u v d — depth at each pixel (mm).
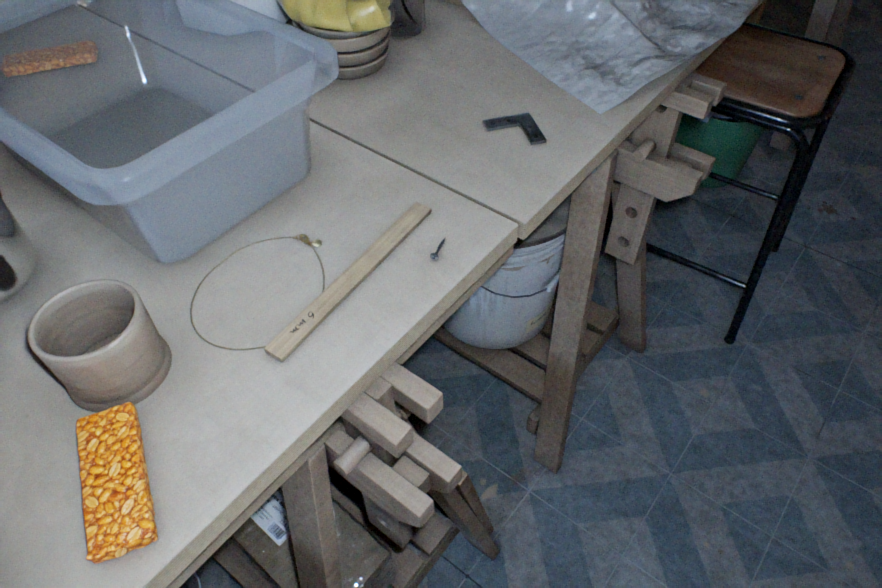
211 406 525
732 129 1806
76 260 639
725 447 1414
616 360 1572
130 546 442
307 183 714
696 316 1660
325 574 761
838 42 2138
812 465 1383
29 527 461
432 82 849
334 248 645
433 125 784
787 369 1547
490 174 719
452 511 1028
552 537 1289
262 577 1117
